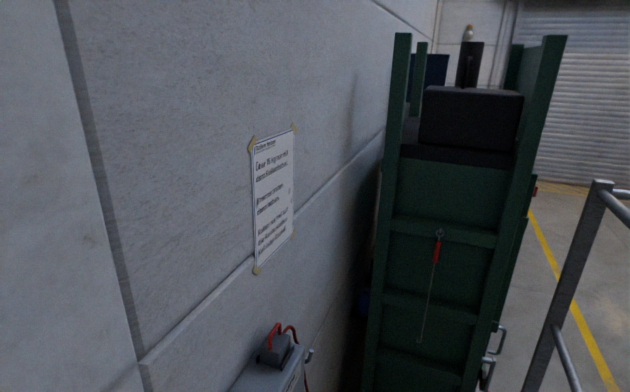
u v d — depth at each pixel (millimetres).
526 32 5392
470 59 1467
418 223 1495
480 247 1497
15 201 317
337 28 1069
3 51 292
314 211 1128
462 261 1547
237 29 593
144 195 457
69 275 376
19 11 299
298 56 837
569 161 5746
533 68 1510
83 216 381
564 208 4904
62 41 338
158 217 487
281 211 878
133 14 401
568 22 5190
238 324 756
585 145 5604
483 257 1508
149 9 421
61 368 383
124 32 394
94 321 414
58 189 351
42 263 347
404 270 1661
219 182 612
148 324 499
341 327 1837
